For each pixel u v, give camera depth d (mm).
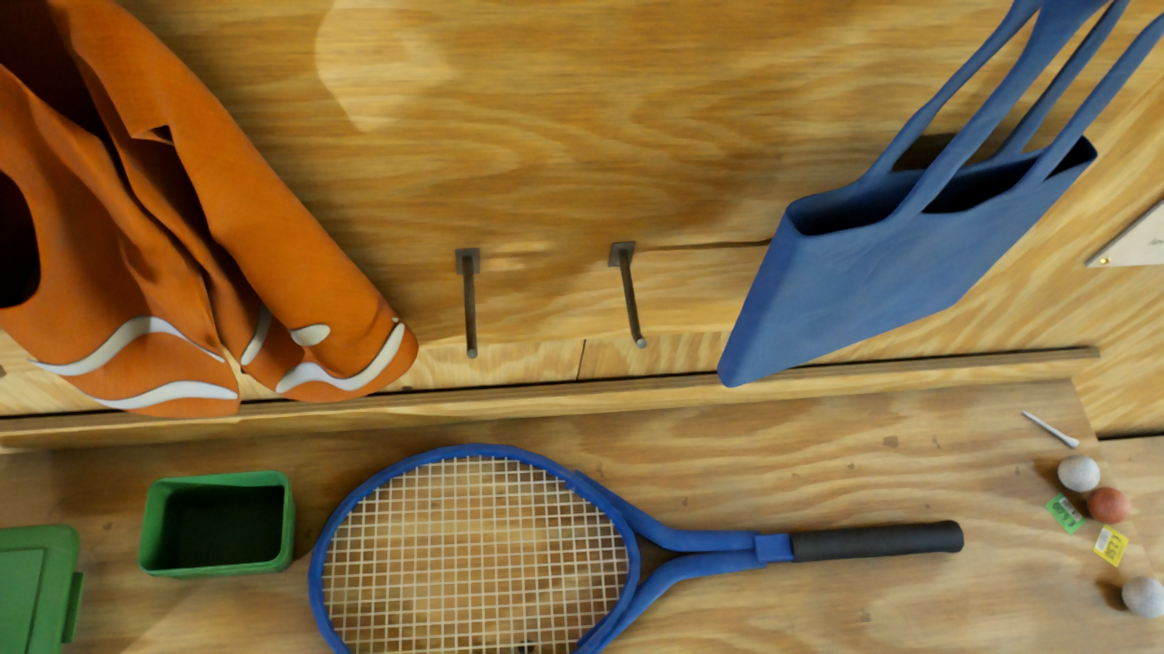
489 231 600
